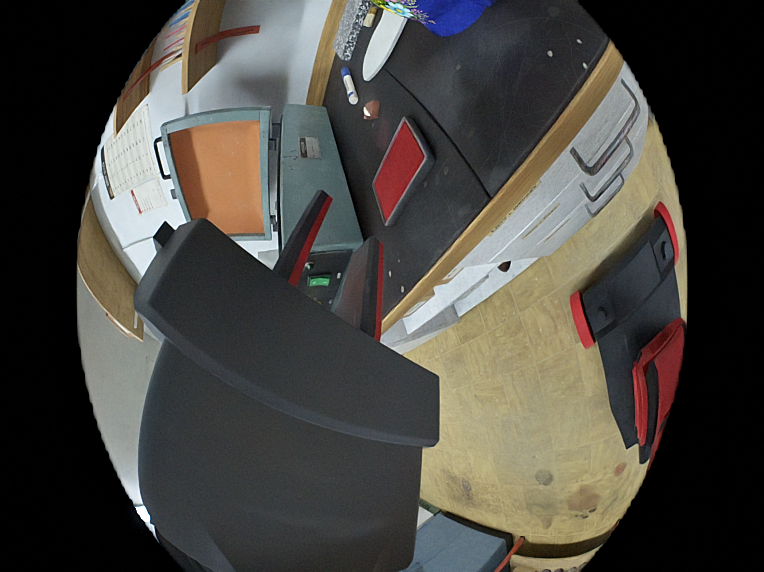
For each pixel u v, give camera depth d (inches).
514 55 2.99
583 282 21.40
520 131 3.80
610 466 9.85
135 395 22.24
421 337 38.08
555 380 26.28
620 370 11.46
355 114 12.63
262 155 18.87
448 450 54.61
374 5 7.30
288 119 14.31
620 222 13.49
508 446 35.00
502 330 37.67
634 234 11.12
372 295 3.29
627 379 9.96
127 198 10.90
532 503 25.24
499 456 37.04
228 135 16.89
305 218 2.92
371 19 8.21
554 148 3.56
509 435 35.11
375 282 3.52
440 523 47.20
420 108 7.00
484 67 4.02
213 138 16.01
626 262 10.88
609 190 10.00
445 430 55.77
